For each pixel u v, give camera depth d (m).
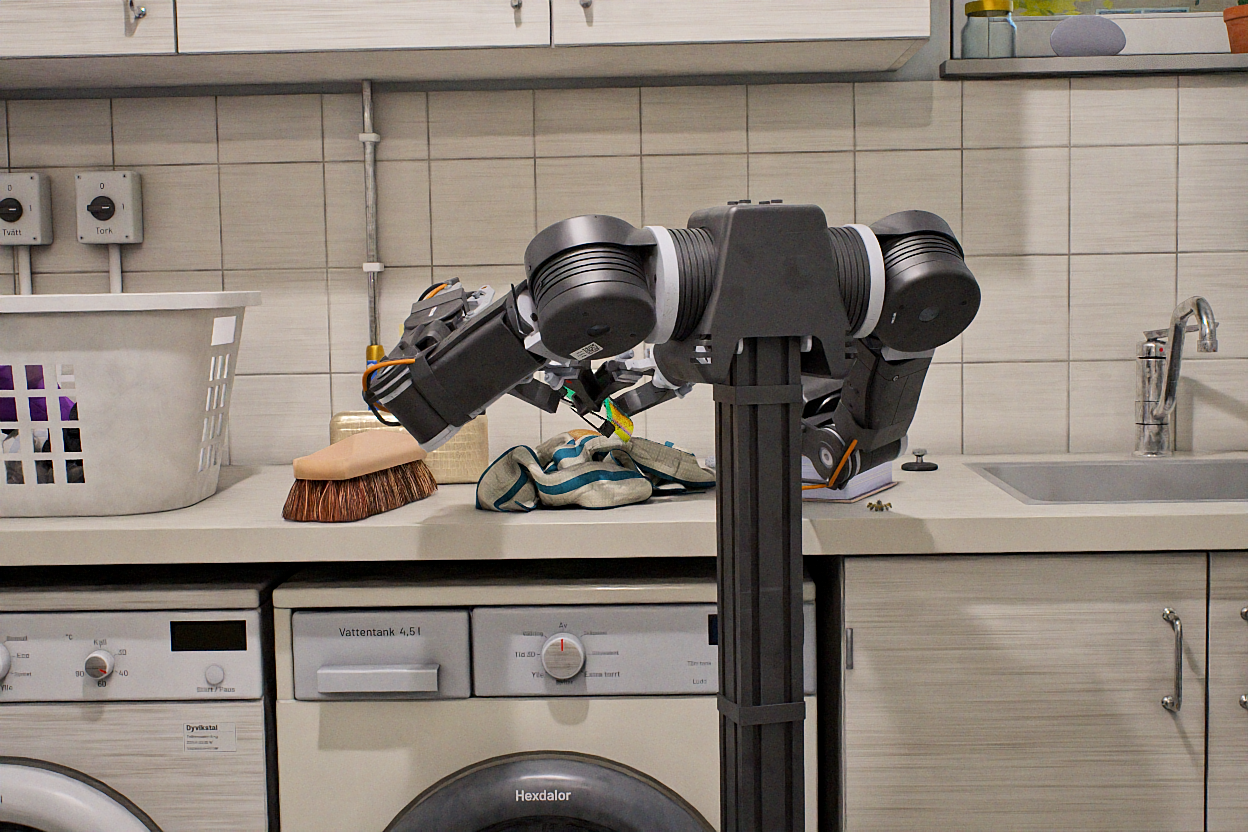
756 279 1.435
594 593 1.822
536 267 1.425
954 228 2.353
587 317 1.405
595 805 1.794
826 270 1.453
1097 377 2.365
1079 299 2.357
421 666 1.821
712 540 1.771
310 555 1.784
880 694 1.807
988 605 1.796
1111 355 2.362
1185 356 2.359
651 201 2.361
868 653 1.804
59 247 2.388
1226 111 2.330
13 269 2.393
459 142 2.361
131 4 2.004
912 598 1.798
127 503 1.887
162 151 2.373
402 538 1.780
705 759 1.836
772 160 2.352
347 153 2.367
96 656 1.821
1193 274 2.350
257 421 2.402
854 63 2.247
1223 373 2.360
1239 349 2.356
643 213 2.363
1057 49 2.355
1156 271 2.351
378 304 2.354
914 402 1.625
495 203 2.367
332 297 2.384
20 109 2.374
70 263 2.390
